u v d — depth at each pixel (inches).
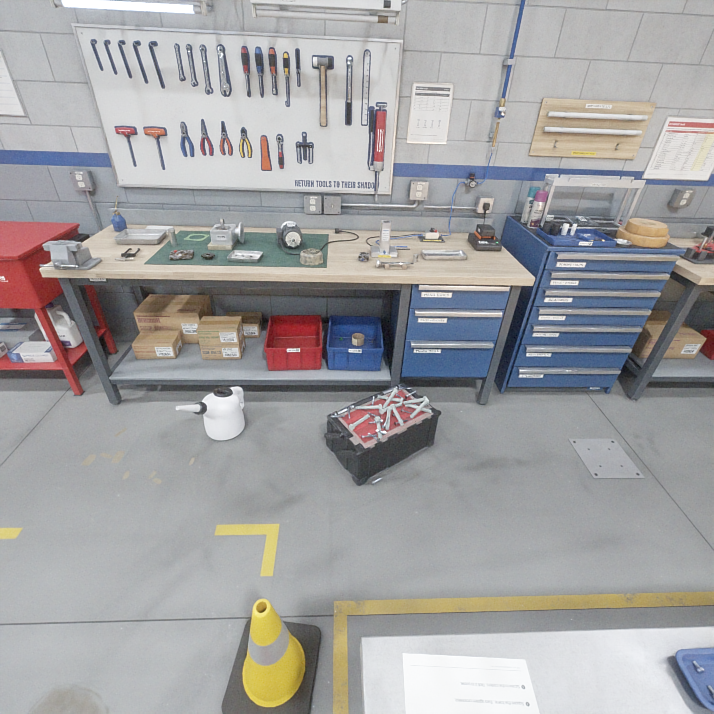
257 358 97.99
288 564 64.59
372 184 94.57
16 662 52.57
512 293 81.39
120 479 77.03
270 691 48.23
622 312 88.27
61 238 88.26
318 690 51.29
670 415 98.55
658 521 73.65
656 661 27.38
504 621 58.77
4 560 63.48
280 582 62.21
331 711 49.61
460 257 84.02
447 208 98.07
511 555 67.21
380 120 85.05
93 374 103.75
